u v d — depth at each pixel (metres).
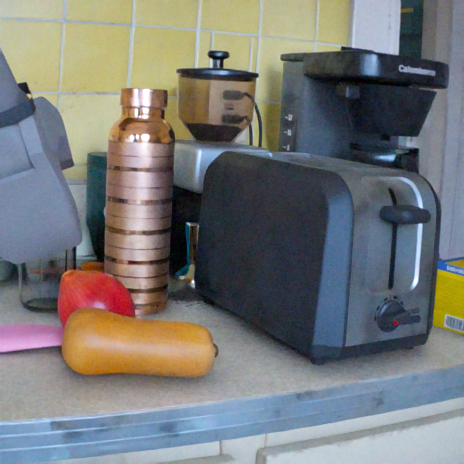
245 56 1.201
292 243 0.692
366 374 0.666
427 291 0.701
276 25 1.213
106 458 0.602
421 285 0.696
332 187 0.649
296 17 1.225
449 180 3.169
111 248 0.800
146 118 0.777
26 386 0.587
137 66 1.128
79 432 0.541
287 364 0.683
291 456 0.657
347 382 0.644
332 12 1.252
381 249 0.666
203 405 0.582
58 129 0.547
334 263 0.648
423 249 0.690
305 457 0.664
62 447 0.537
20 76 1.056
